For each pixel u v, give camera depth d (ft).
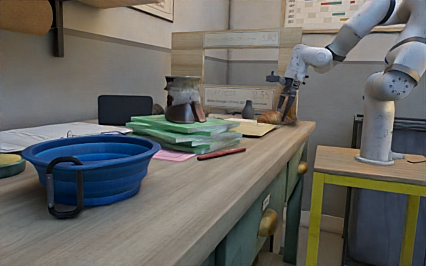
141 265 0.837
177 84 2.344
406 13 3.397
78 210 1.092
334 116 6.947
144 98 3.268
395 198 5.340
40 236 0.970
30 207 1.183
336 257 6.192
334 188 7.134
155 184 1.492
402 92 3.085
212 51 6.957
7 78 2.850
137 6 4.412
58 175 1.140
